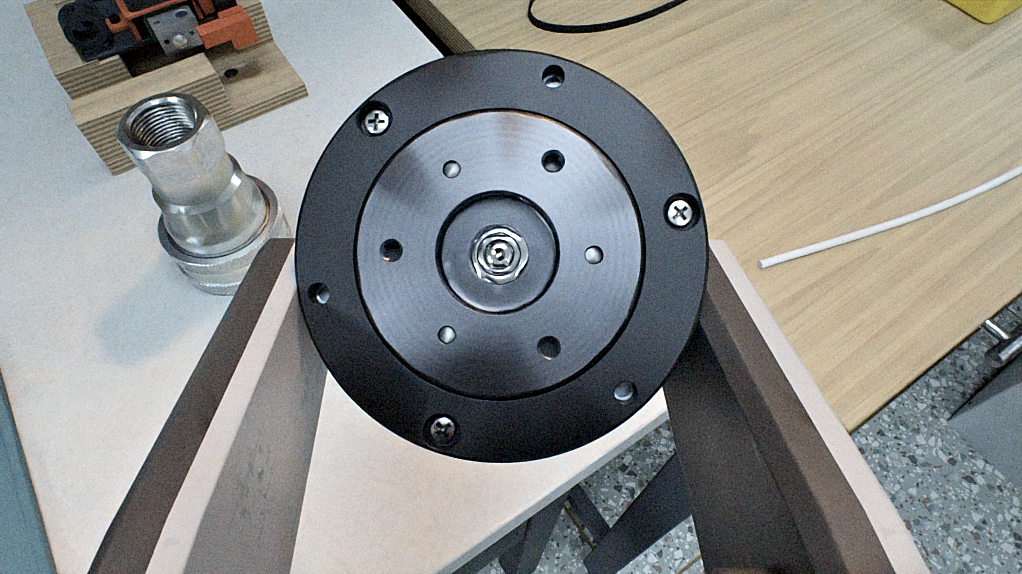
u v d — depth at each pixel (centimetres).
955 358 112.5
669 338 8.3
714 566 8.0
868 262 31.5
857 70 39.0
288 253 9.3
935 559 95.0
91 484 25.3
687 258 8.4
